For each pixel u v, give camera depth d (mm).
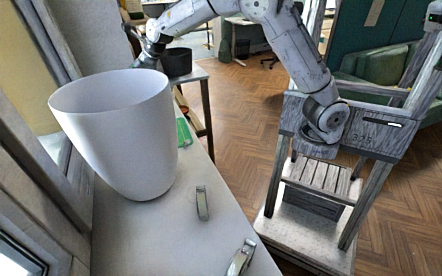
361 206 971
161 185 582
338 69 2079
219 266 464
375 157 825
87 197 528
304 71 597
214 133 2335
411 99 730
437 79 628
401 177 1733
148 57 767
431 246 1293
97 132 407
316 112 702
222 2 528
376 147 803
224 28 4279
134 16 1052
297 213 1310
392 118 741
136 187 537
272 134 2277
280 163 1087
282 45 557
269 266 460
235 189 1703
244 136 2268
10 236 298
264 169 1867
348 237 1080
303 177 1330
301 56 569
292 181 1168
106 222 561
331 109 674
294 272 1210
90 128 401
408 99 749
